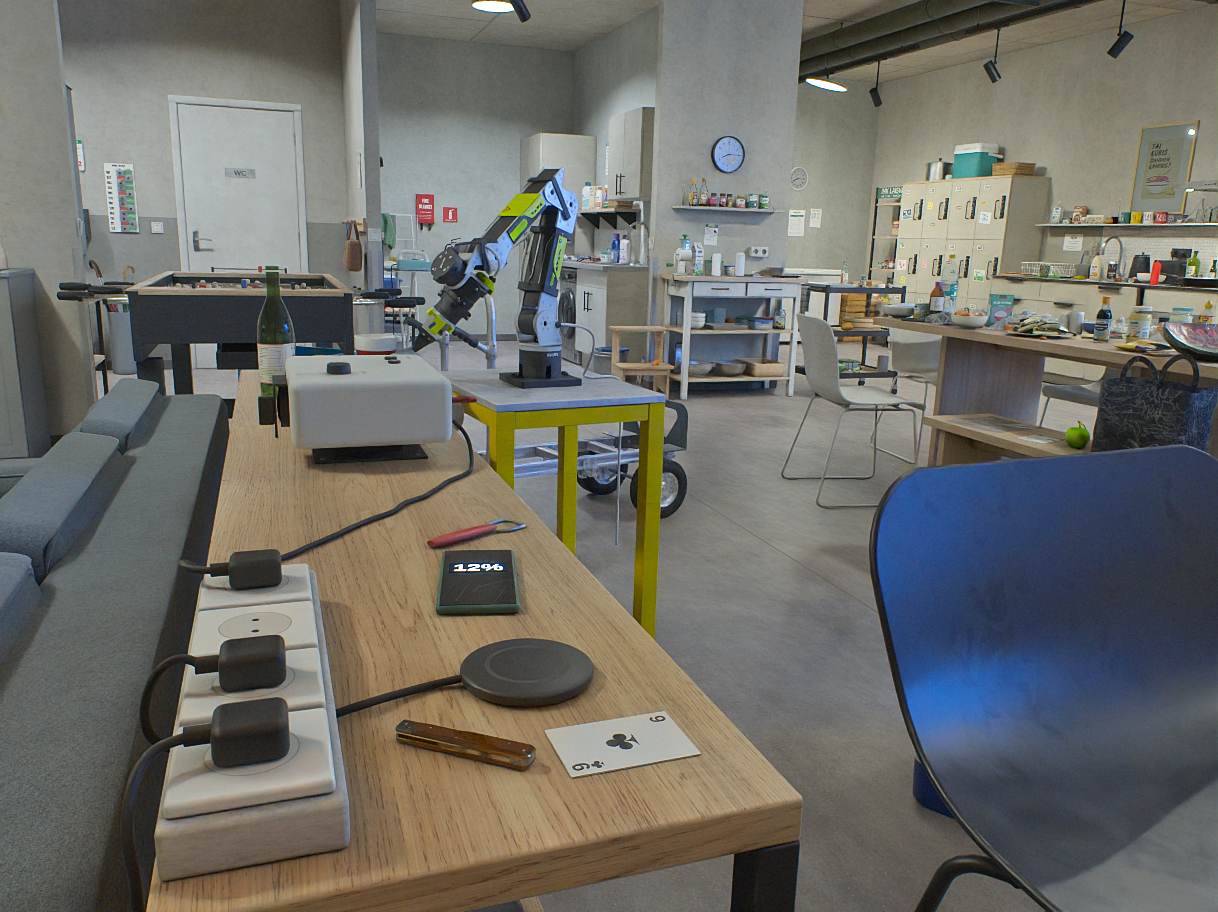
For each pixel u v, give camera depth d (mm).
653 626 2088
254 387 1943
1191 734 766
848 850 1785
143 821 638
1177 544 837
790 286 6836
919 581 711
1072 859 597
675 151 6754
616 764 588
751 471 4720
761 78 6846
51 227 4502
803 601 3022
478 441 5214
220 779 494
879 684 2465
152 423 1755
